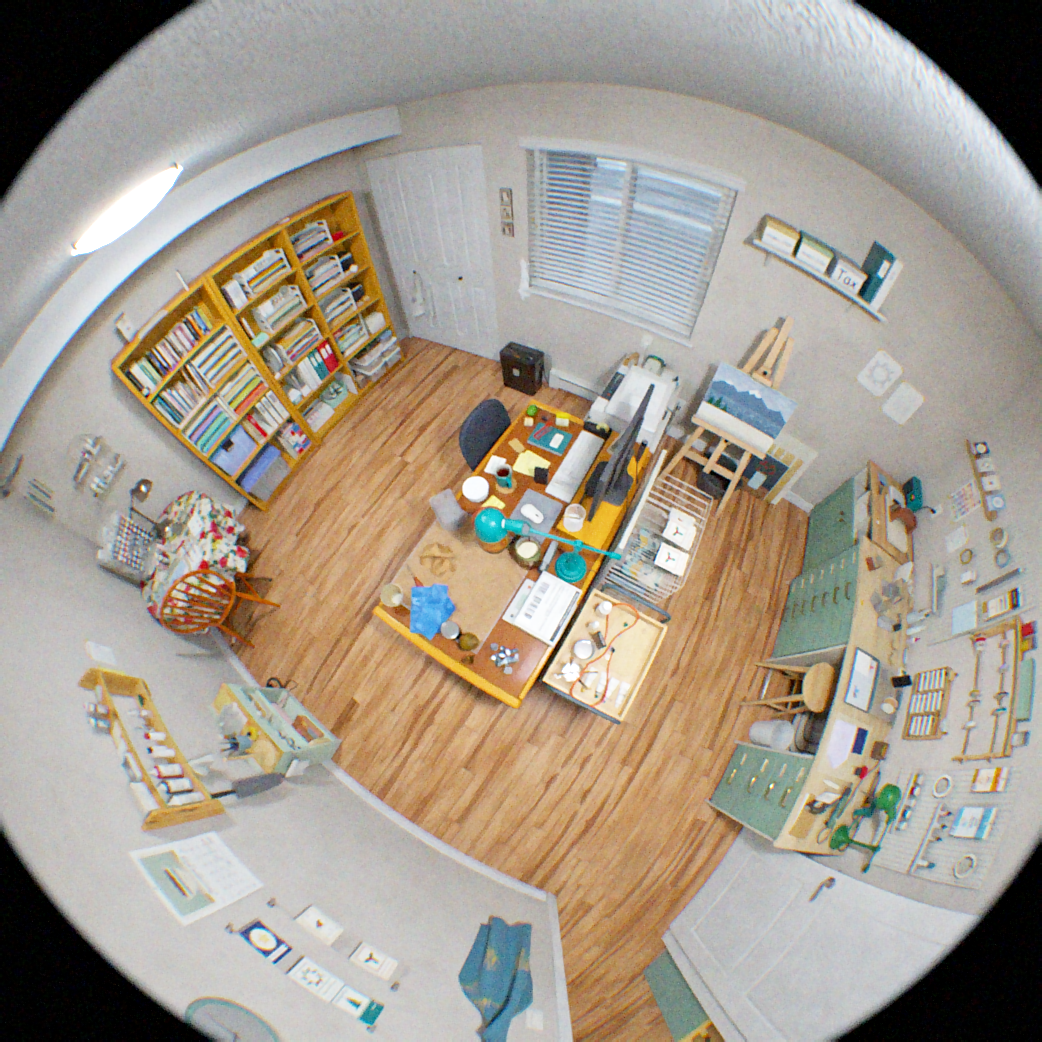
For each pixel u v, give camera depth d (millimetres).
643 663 1286
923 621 1032
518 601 1414
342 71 256
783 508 2406
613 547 2228
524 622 1330
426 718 1848
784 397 1512
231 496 2377
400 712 1860
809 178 697
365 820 1310
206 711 1170
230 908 291
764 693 1632
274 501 2545
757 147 725
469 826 1533
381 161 1594
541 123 1093
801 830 766
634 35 177
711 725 1754
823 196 726
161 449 1583
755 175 862
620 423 1755
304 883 625
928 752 573
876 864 398
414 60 317
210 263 1262
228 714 1211
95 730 408
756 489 2401
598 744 1762
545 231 1868
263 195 1248
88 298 456
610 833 1486
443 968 486
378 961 396
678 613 2096
